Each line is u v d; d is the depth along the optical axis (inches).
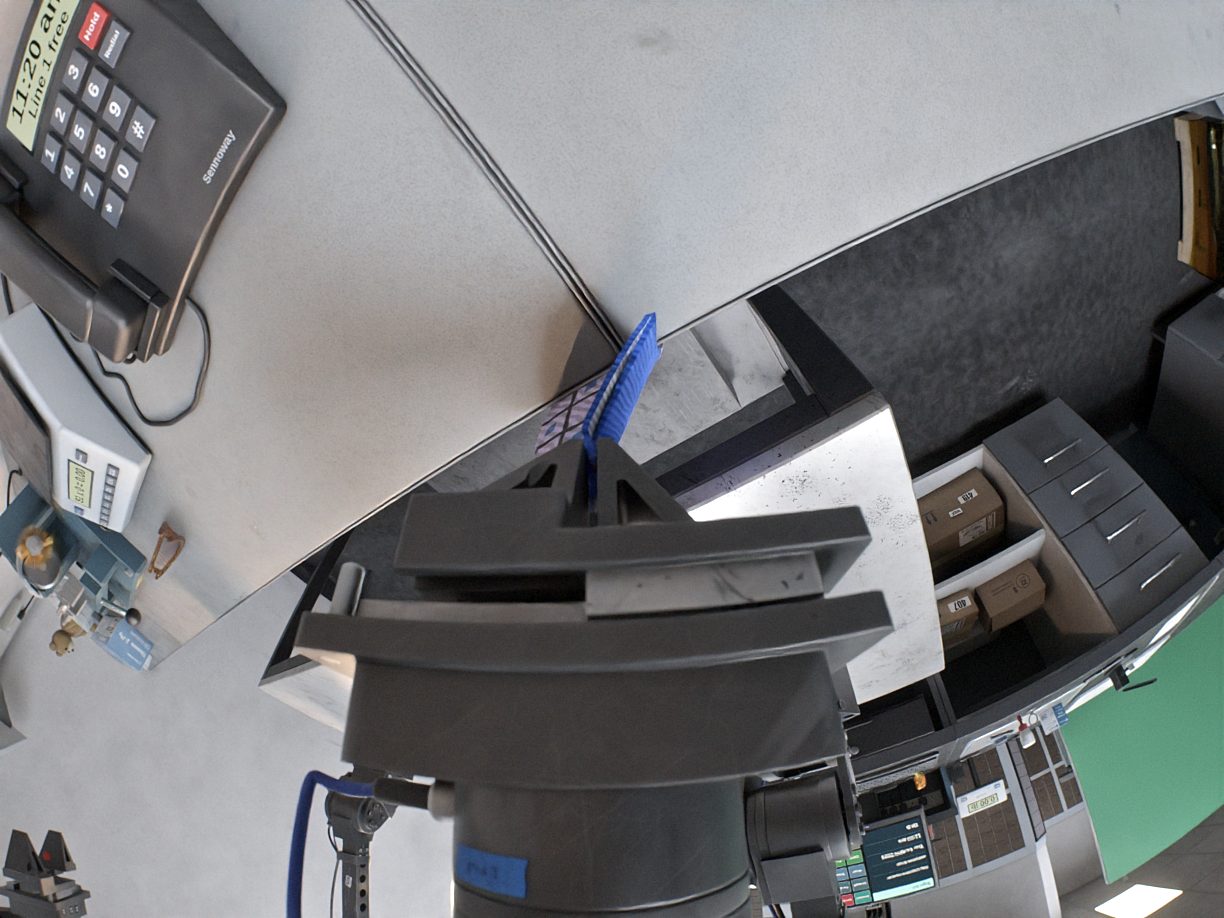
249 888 30.76
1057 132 4.62
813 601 2.50
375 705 2.26
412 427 9.56
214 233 6.19
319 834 47.12
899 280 39.99
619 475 4.54
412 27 4.61
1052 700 26.35
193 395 8.93
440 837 65.93
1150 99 3.11
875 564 10.73
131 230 5.05
